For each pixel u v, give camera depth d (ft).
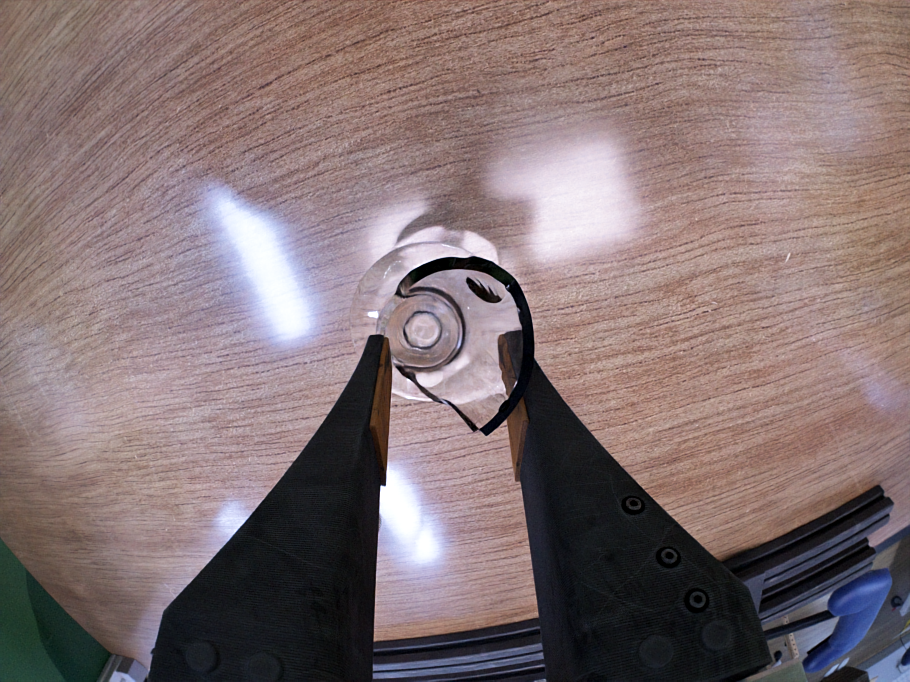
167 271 0.846
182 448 1.034
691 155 0.697
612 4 0.604
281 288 0.847
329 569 0.188
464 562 1.114
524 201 0.757
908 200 0.654
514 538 1.067
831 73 0.585
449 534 1.073
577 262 0.793
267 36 0.656
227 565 0.183
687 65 0.632
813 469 0.950
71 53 0.647
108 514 1.200
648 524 0.201
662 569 0.178
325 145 0.737
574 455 0.246
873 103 0.588
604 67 0.653
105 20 0.623
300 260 0.823
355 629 0.185
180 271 0.844
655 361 0.858
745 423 0.903
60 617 1.626
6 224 0.814
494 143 0.721
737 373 0.856
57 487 1.191
